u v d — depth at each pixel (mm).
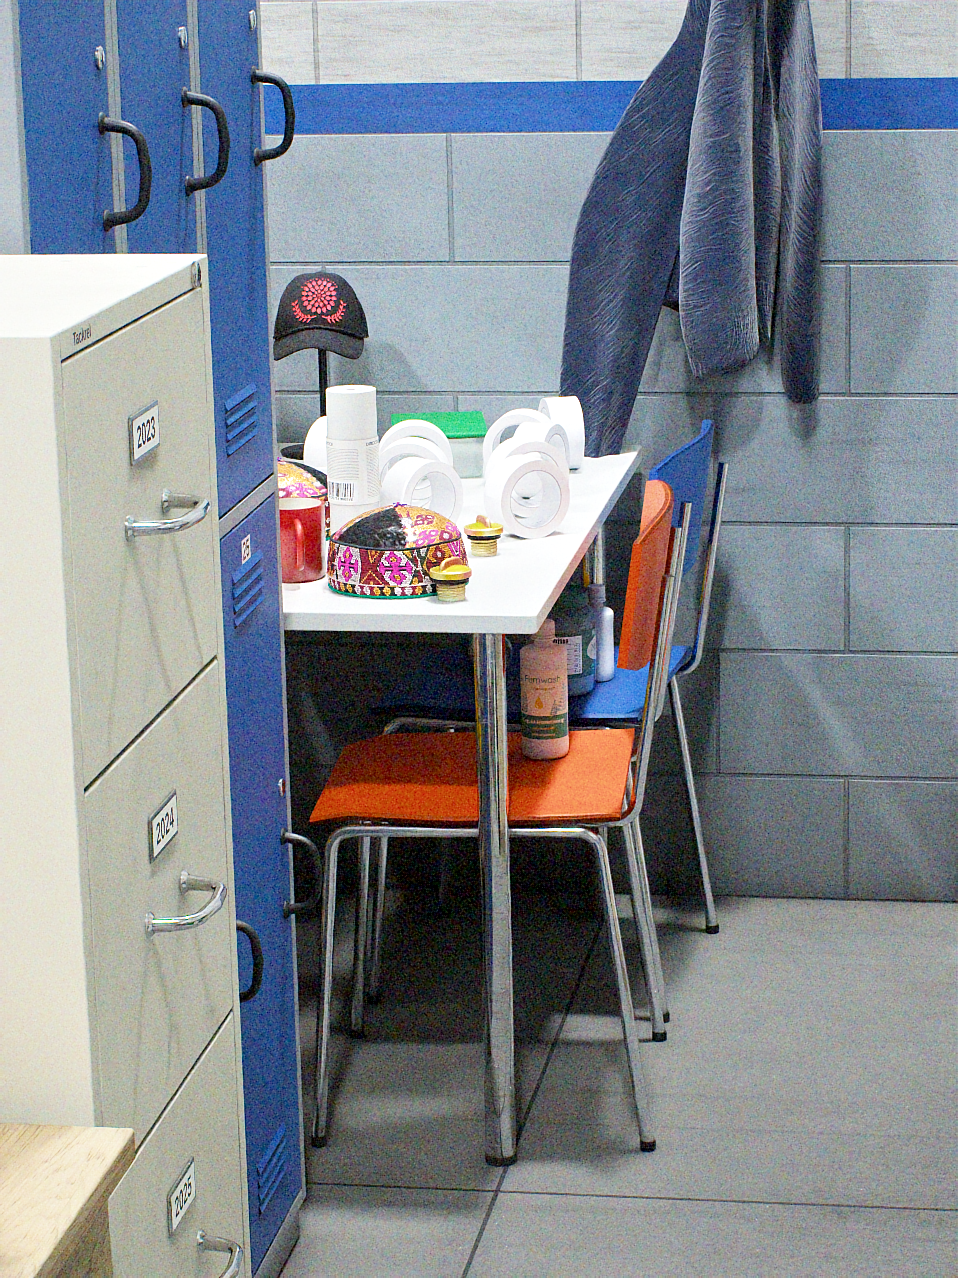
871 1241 3941
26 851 2391
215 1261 2816
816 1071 4489
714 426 5057
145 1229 2584
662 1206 4057
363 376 5127
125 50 3100
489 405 5105
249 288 3618
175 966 2666
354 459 4304
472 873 5295
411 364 5110
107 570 2447
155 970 2603
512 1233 3989
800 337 4900
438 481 4418
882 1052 4553
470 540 4386
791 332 4903
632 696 4691
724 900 5221
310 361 5134
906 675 5102
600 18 4935
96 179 3011
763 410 5039
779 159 4890
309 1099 4432
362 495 4317
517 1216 4038
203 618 2740
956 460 5010
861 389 5007
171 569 2634
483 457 4975
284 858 3839
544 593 4067
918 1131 4272
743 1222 4004
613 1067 4522
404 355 5108
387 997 4818
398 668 5232
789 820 5189
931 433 5006
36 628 2348
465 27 4971
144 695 2558
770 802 5186
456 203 5038
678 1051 4576
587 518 4510
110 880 2469
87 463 2390
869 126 4910
